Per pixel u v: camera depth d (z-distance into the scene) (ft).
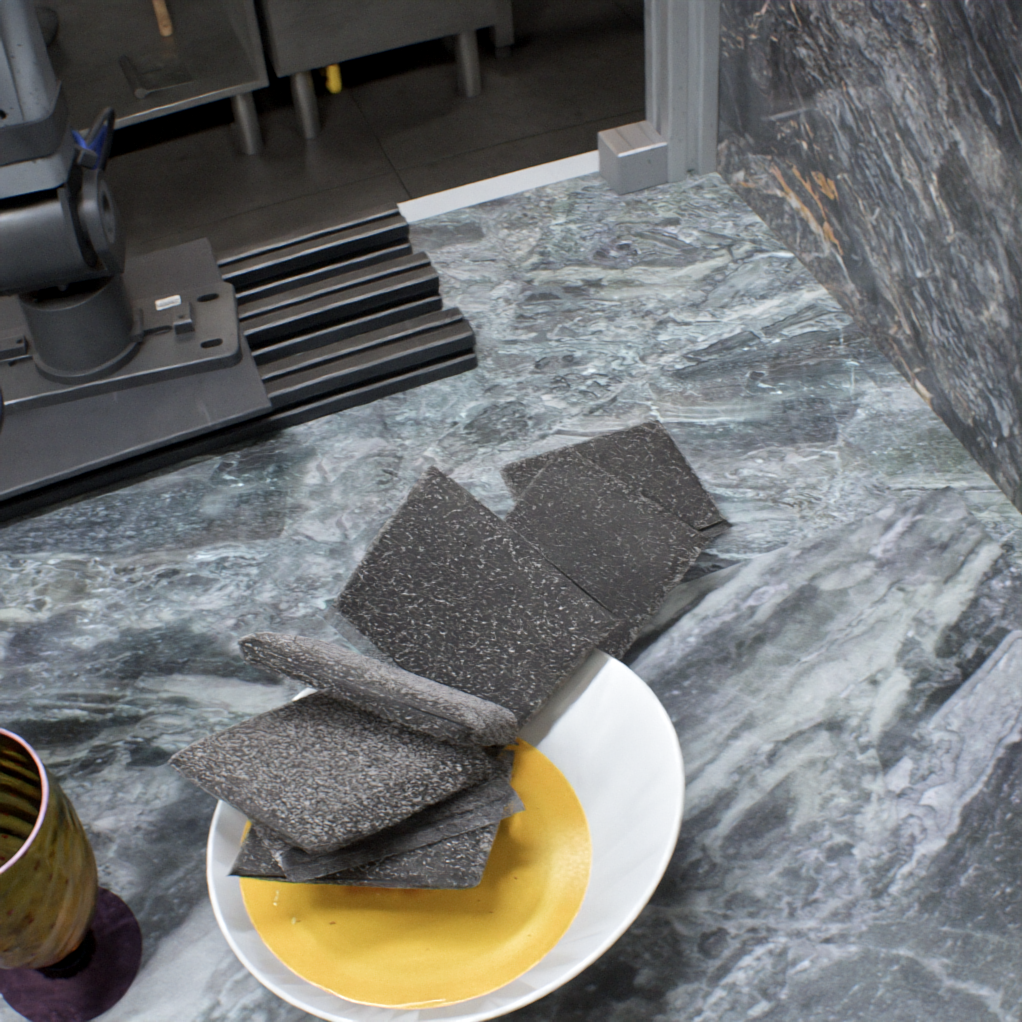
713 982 1.896
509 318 2.938
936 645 2.273
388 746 1.782
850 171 2.666
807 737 2.170
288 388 2.682
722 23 2.966
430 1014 1.678
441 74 8.415
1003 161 2.165
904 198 2.507
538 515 2.387
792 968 1.900
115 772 2.212
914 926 1.927
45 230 2.353
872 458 2.590
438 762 1.739
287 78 8.535
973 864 1.987
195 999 1.921
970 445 2.571
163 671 2.351
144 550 2.549
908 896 1.962
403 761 1.745
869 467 2.575
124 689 2.329
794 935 1.936
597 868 1.857
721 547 2.464
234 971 1.950
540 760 2.007
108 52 7.899
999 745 2.127
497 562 1.859
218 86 7.455
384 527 1.925
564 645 1.872
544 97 8.135
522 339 2.888
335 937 1.829
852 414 2.675
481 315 2.951
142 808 2.154
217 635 2.399
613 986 1.904
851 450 2.608
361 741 1.804
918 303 2.589
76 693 2.328
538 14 8.909
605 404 2.736
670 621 2.350
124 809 2.154
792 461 2.598
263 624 2.410
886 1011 1.840
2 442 2.607
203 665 2.356
